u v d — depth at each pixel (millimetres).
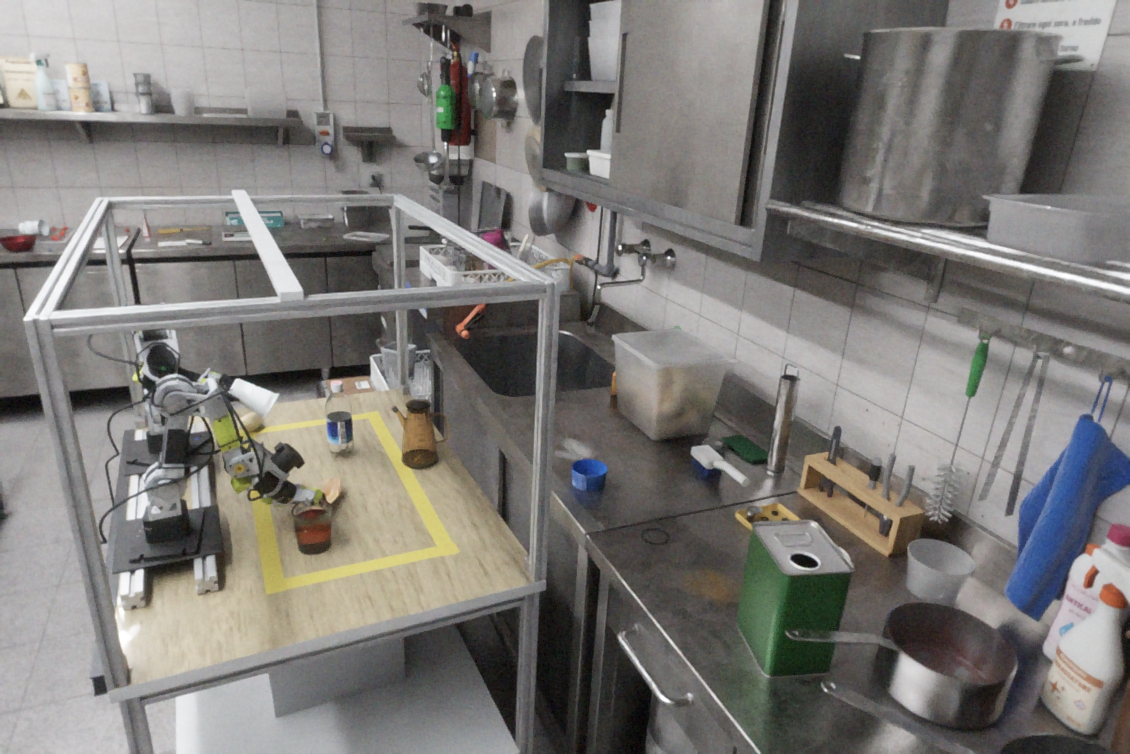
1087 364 1231
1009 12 1316
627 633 1420
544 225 3213
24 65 3764
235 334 4050
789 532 1219
